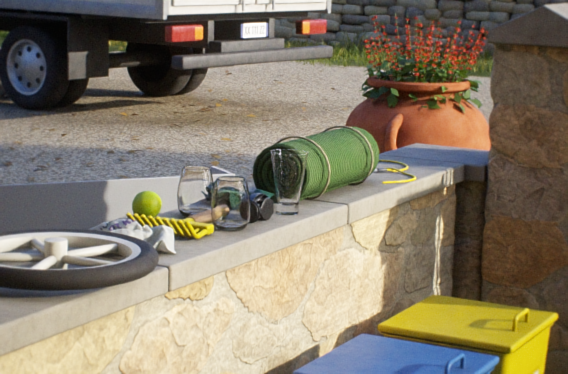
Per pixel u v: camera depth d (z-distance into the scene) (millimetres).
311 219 3258
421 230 3945
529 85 4038
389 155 4287
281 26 19549
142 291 2632
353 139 3663
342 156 3559
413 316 3567
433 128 5250
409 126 5254
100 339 2550
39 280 2416
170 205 4787
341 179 3582
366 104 5441
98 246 2676
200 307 2882
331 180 3523
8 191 4525
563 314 4080
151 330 2716
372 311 3680
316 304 3375
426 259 3991
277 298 3179
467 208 4202
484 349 3366
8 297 2443
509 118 4079
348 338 3586
